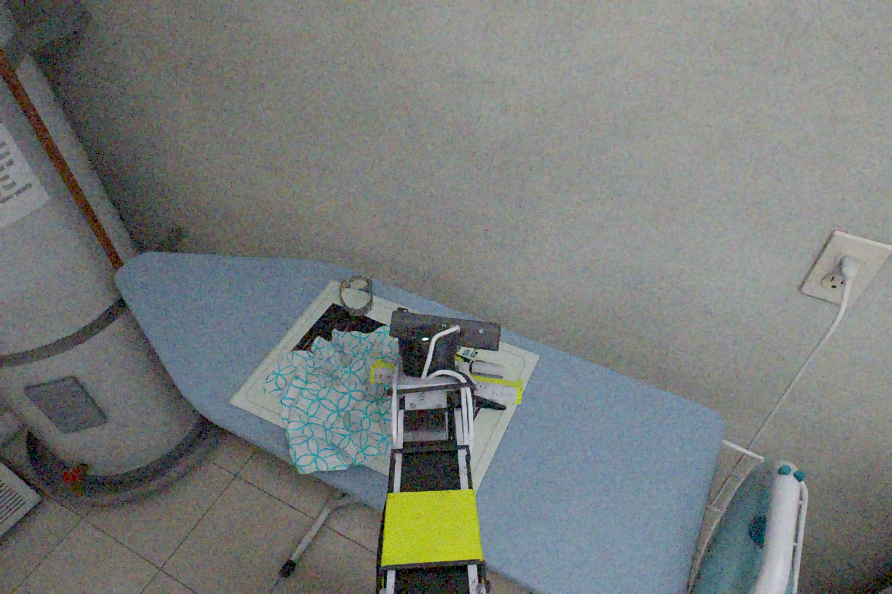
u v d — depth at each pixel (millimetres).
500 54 839
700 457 887
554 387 973
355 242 1295
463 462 512
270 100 1123
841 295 832
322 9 931
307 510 1738
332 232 1310
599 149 865
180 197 1519
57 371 1408
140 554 1658
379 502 847
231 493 1776
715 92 737
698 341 1019
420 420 563
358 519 1719
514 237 1061
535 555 794
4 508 1651
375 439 904
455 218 1100
